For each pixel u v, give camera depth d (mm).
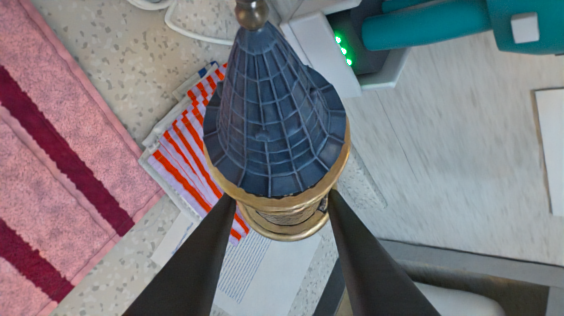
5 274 292
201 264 100
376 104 495
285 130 76
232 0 444
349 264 105
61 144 321
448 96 434
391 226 721
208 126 99
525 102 395
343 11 324
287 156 86
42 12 311
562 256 561
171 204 406
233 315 473
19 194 299
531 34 245
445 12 284
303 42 344
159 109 393
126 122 368
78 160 332
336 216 132
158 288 90
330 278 771
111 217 354
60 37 322
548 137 409
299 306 569
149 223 388
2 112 289
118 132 358
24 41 299
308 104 77
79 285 338
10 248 294
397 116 495
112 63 356
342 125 97
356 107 516
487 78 394
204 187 409
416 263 793
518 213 532
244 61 60
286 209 105
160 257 397
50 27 316
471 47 376
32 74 304
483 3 269
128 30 367
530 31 244
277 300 532
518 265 607
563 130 394
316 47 342
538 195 488
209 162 108
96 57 345
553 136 405
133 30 370
